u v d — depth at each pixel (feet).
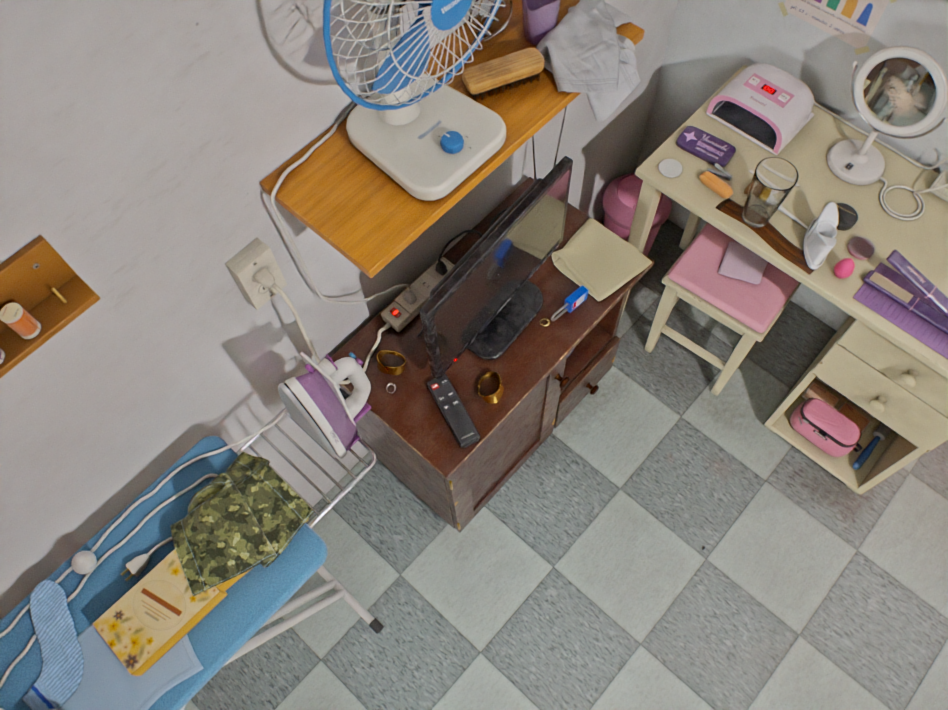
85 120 2.855
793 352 7.714
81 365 3.643
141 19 2.774
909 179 5.655
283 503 4.141
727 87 5.800
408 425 5.153
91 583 4.118
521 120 3.936
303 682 6.433
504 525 6.998
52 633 3.981
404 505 7.109
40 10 2.475
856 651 6.416
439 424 5.150
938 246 5.378
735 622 6.555
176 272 3.756
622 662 6.436
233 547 3.994
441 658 6.492
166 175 3.326
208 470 4.395
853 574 6.706
